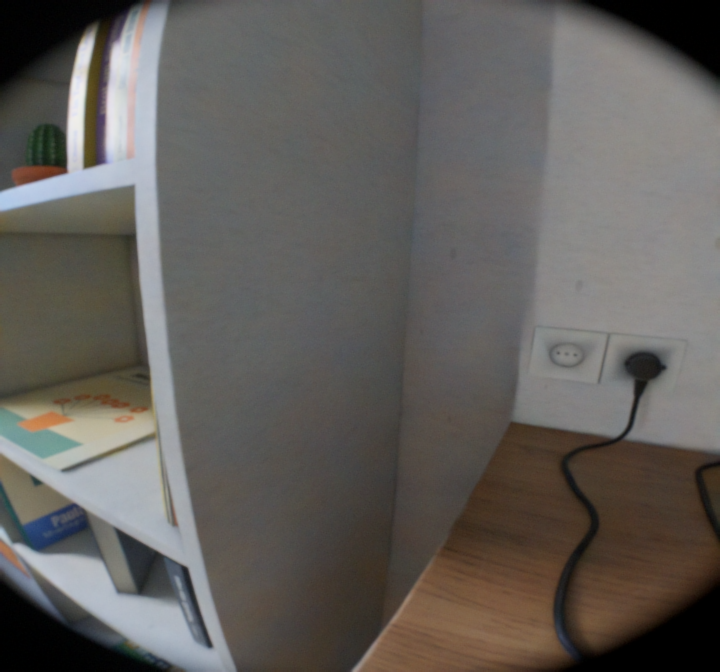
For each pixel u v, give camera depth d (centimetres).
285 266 32.1
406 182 48.7
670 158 39.1
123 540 55.4
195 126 22.6
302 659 46.2
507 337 52.0
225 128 24.5
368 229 42.6
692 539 27.5
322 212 35.1
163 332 23.8
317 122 32.1
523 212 47.6
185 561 30.9
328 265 37.3
